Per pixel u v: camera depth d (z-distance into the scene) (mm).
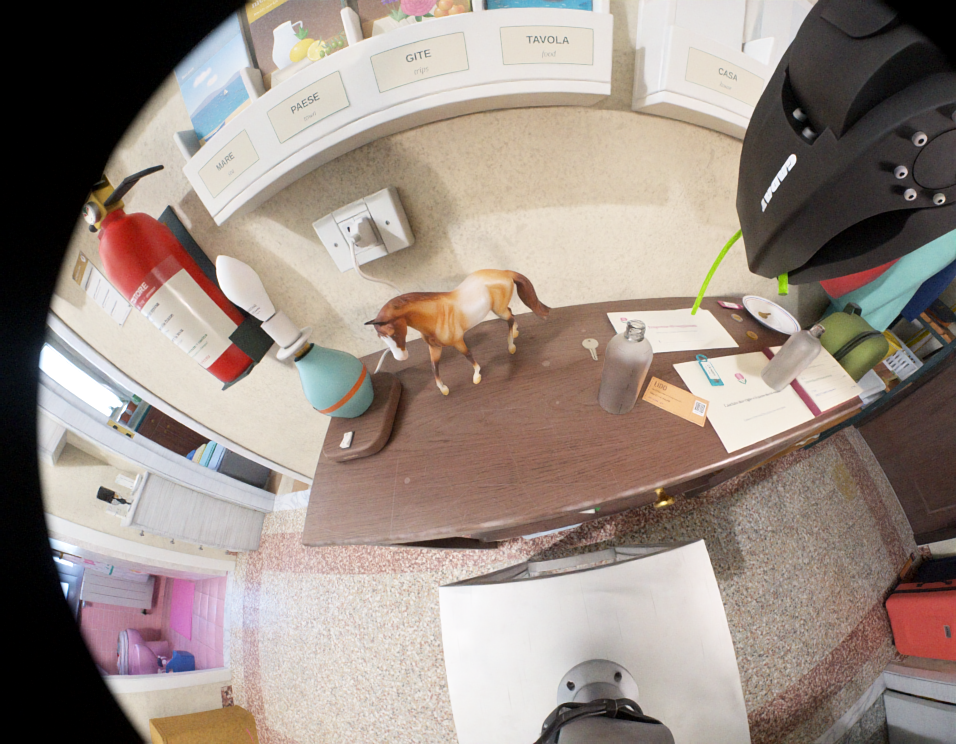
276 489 988
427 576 811
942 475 478
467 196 213
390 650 624
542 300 381
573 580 272
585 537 900
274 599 634
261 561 729
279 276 186
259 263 155
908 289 231
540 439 252
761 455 525
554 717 126
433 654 639
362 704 463
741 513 901
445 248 263
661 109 129
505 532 723
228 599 538
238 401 299
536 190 226
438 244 255
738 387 282
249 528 746
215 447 741
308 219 153
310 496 215
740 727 137
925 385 564
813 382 272
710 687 179
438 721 482
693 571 267
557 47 67
